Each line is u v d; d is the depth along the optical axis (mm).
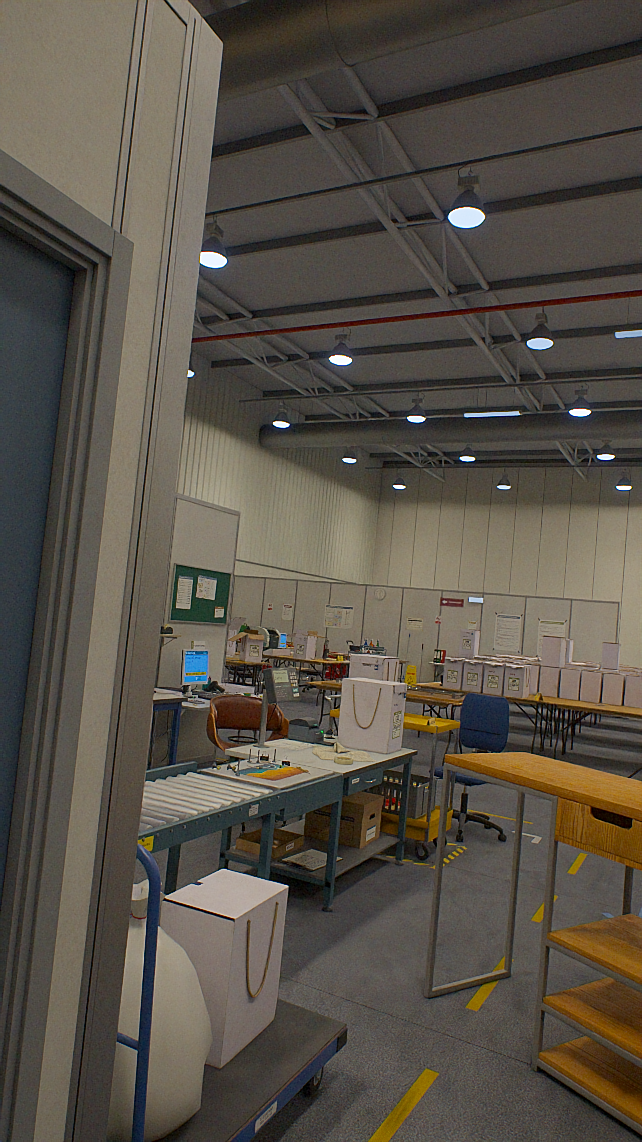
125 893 1554
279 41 7817
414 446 31455
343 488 32127
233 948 2212
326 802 3844
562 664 10988
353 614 19894
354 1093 2466
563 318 17995
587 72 10186
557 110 10970
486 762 3106
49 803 1345
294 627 20676
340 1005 3021
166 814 2922
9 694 1321
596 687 10522
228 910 2266
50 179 1291
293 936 3630
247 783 3594
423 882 4582
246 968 2288
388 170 12807
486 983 3333
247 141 12286
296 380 24668
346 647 19906
